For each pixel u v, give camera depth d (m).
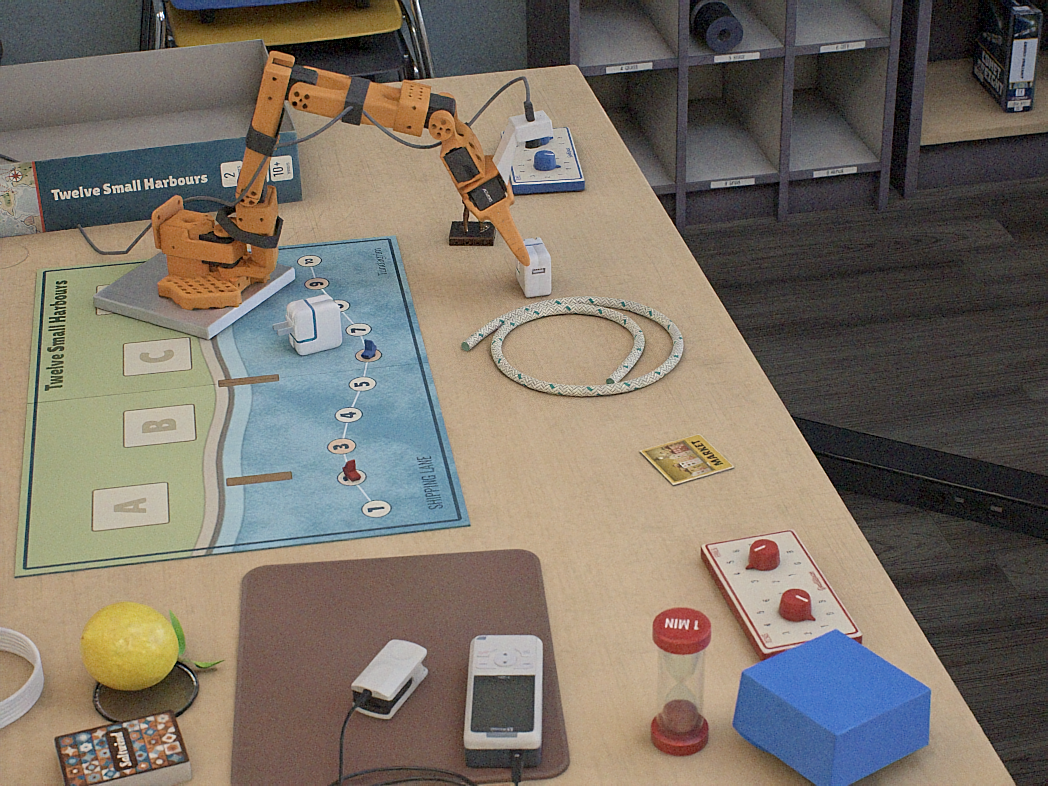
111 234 2.244
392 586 1.671
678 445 1.847
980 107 4.046
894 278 3.717
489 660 1.537
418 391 1.938
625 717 1.530
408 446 1.856
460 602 1.650
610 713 1.535
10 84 2.456
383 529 1.744
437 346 2.016
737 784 1.465
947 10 4.205
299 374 1.970
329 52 3.499
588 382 1.951
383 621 1.631
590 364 1.980
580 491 1.791
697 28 3.759
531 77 2.603
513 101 2.537
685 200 3.888
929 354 3.479
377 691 1.515
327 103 1.950
